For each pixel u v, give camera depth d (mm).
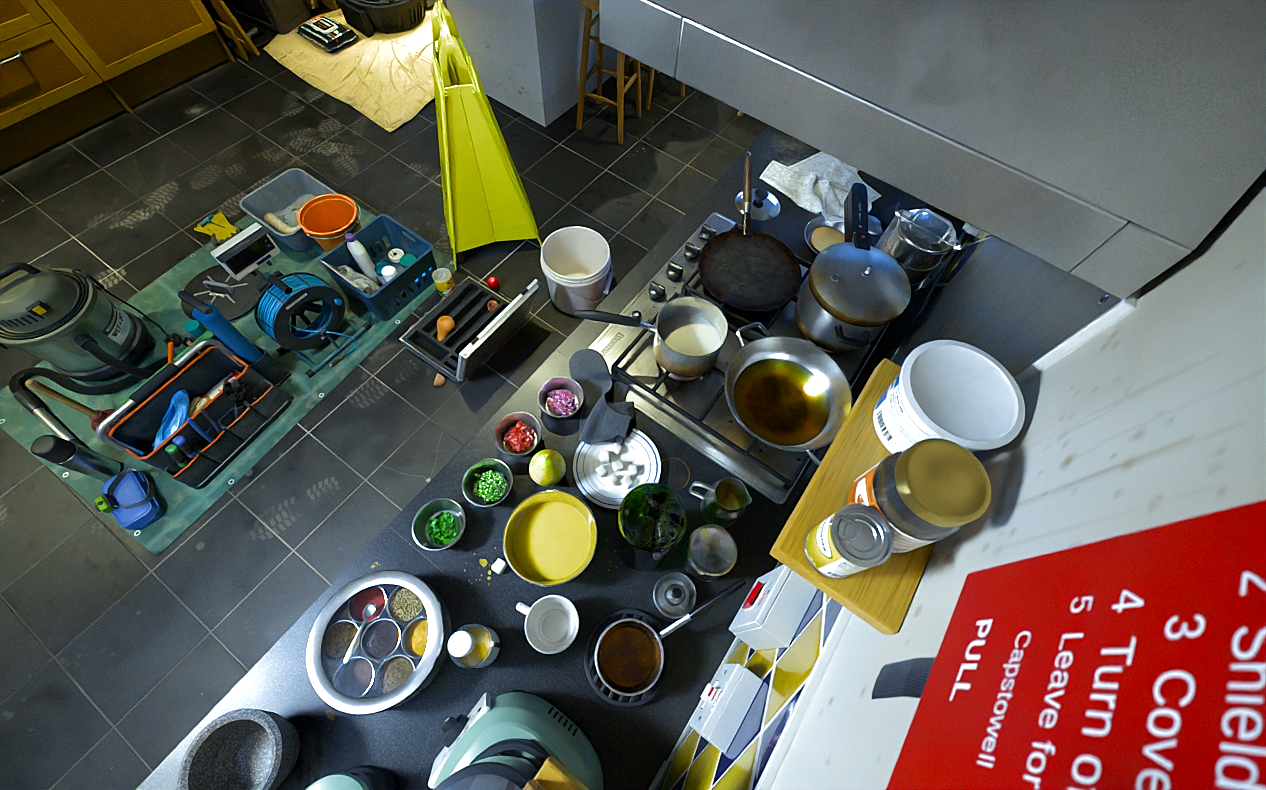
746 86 440
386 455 1950
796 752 452
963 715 215
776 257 1244
